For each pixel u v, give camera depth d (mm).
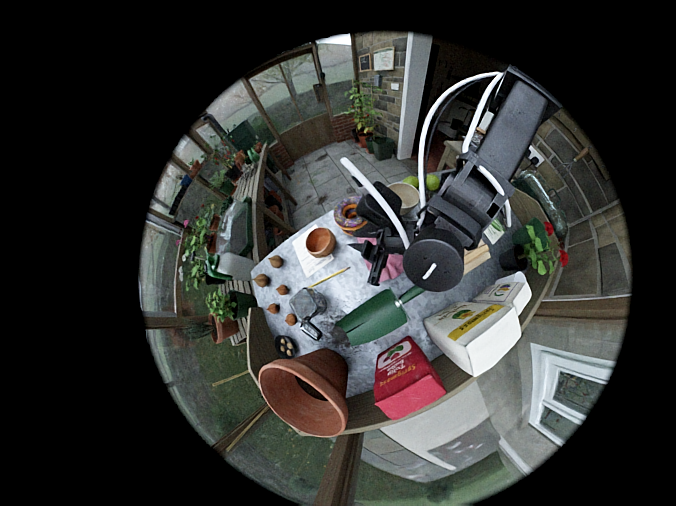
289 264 349
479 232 121
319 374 173
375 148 1293
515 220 391
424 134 98
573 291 114
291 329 320
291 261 351
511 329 131
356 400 264
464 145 79
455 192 108
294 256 353
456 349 156
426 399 132
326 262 350
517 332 131
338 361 270
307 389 217
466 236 112
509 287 226
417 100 569
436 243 100
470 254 294
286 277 343
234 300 303
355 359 312
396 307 332
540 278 248
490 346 128
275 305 312
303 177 1454
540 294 204
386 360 247
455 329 185
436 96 798
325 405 200
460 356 150
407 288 342
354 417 194
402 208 303
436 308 335
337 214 302
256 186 515
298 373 139
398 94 535
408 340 288
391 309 332
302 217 1334
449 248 97
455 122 1190
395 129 1063
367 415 193
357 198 308
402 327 327
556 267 231
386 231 192
